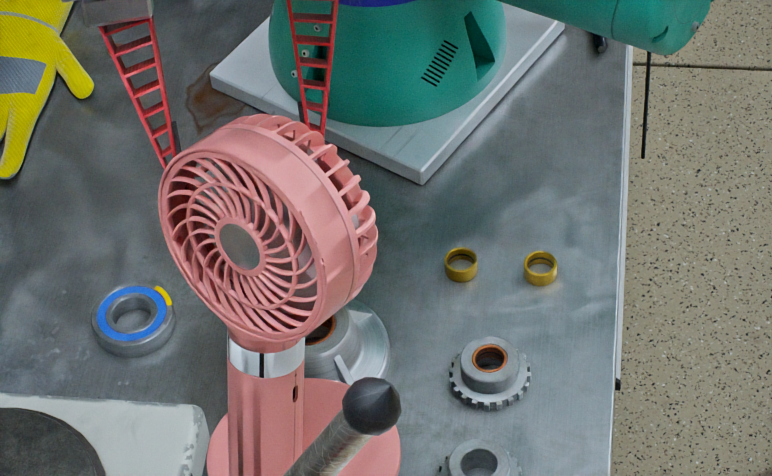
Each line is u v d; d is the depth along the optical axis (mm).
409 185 1390
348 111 1402
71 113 1470
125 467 1169
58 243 1374
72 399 1211
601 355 1267
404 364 1274
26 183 1420
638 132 2659
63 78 1485
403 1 1338
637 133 2658
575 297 1304
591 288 1309
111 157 1433
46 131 1458
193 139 1440
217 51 1509
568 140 1411
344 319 1254
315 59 748
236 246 725
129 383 1279
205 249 767
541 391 1250
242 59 1472
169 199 741
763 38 2778
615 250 1331
